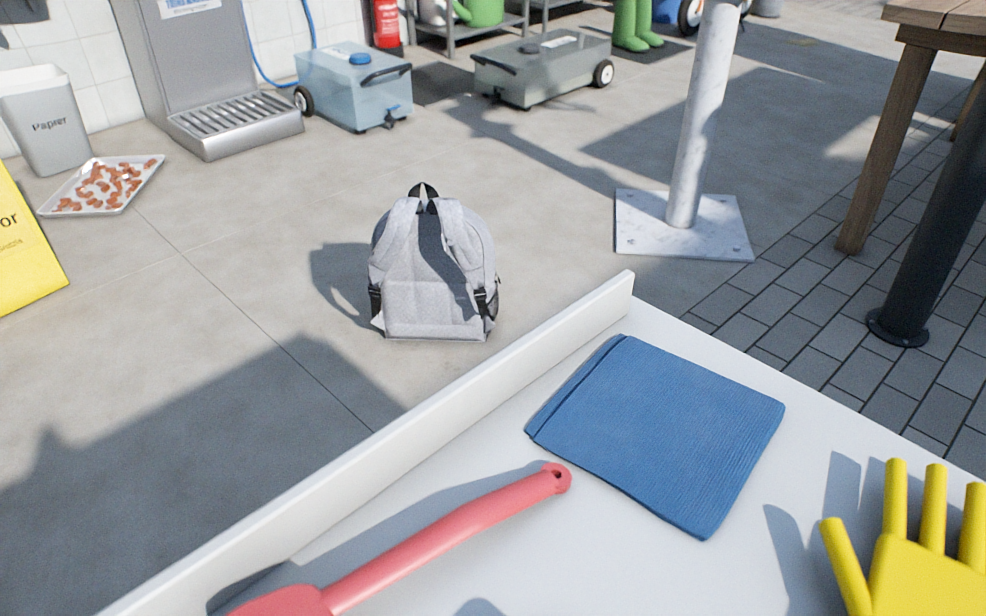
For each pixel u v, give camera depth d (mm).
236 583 397
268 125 2659
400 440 452
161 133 2798
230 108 2861
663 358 570
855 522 443
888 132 1774
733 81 3308
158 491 1320
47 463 1371
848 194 2341
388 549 401
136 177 2456
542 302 1830
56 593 1138
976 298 1842
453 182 2422
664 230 2117
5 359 1637
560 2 3919
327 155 2606
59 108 2396
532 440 503
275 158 2583
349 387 1560
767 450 495
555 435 500
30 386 1559
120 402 1520
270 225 2169
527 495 441
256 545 394
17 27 2471
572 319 552
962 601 364
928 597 366
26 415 1482
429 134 2776
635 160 2567
